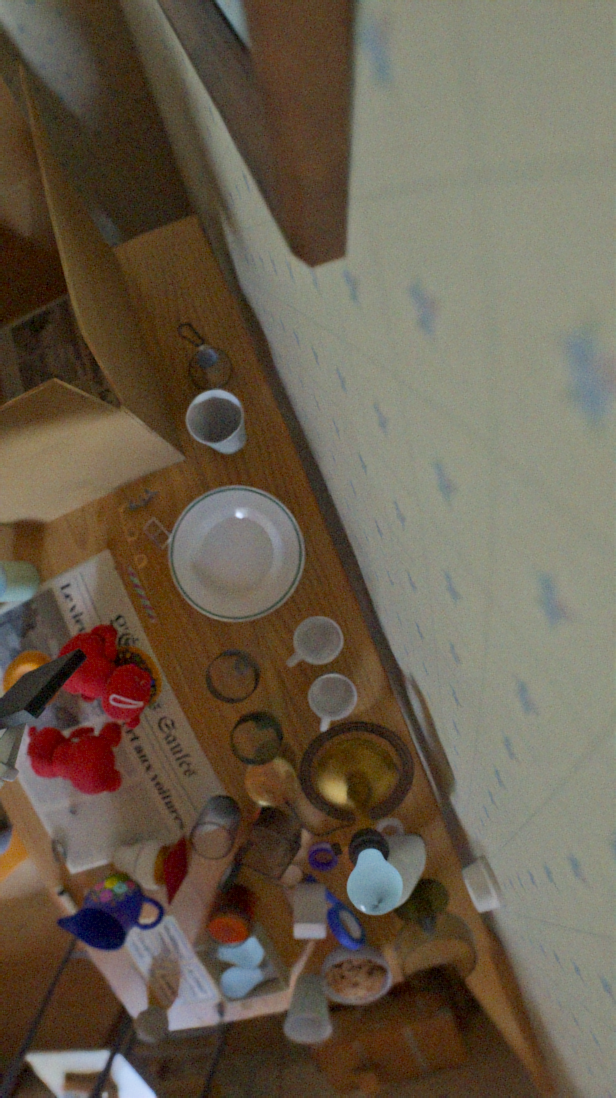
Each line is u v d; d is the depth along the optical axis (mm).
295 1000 631
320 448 559
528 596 131
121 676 604
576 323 66
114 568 709
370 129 93
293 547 674
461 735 350
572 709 125
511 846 300
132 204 1249
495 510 132
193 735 708
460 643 241
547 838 196
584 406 73
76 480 606
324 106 88
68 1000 1469
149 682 616
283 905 701
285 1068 1364
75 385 715
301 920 611
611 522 79
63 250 322
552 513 100
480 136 61
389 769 694
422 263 106
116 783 665
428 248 100
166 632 713
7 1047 1458
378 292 146
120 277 684
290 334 398
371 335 176
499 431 109
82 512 718
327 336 255
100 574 715
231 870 657
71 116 860
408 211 99
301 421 666
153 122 981
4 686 658
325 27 67
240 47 128
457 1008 1295
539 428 91
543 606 123
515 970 660
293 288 289
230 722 709
